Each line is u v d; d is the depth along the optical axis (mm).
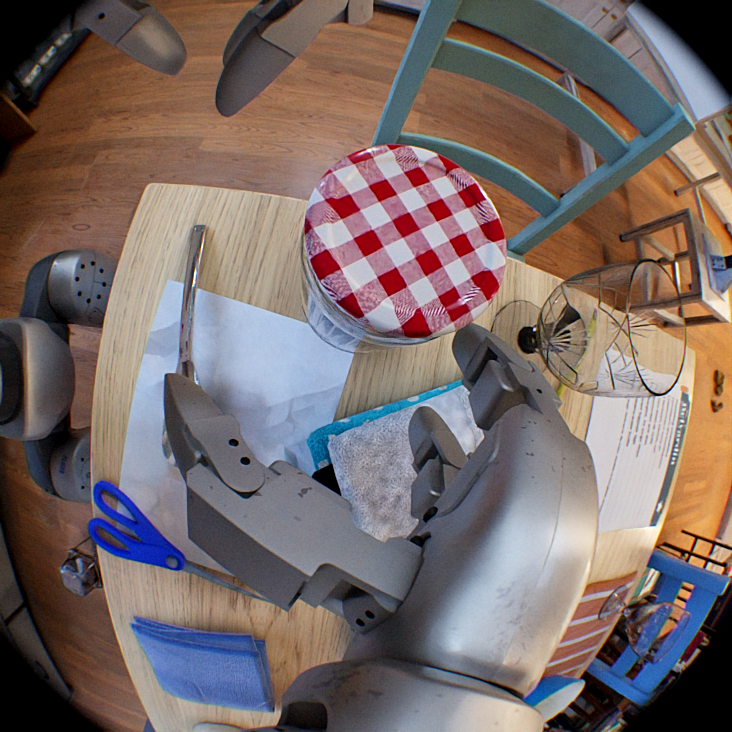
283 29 58
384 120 394
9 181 774
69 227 869
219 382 255
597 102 1318
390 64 1082
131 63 879
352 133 1050
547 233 547
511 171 467
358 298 121
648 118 234
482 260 131
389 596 59
